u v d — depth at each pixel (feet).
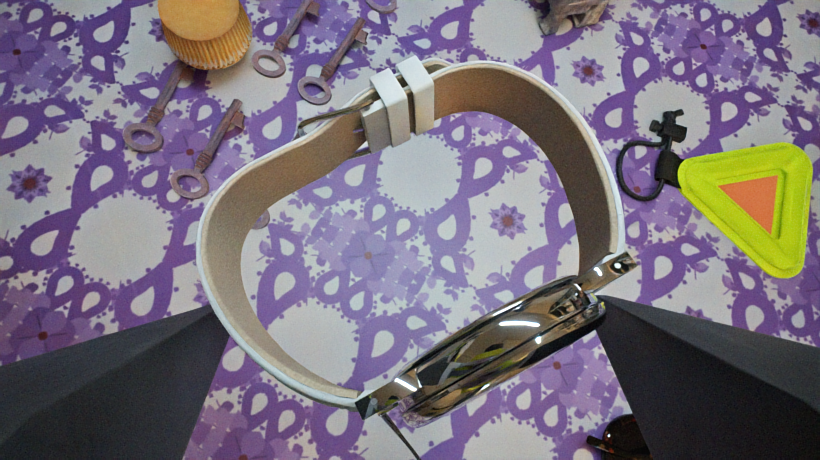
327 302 1.164
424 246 1.220
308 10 1.344
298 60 1.335
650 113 1.377
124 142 1.232
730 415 0.199
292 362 0.304
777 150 1.349
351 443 1.084
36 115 1.233
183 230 1.184
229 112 1.233
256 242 1.190
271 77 1.311
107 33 1.311
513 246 1.239
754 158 1.334
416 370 0.249
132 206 1.190
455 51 1.383
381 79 0.324
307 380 0.261
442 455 1.092
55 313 1.110
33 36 1.291
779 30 1.490
